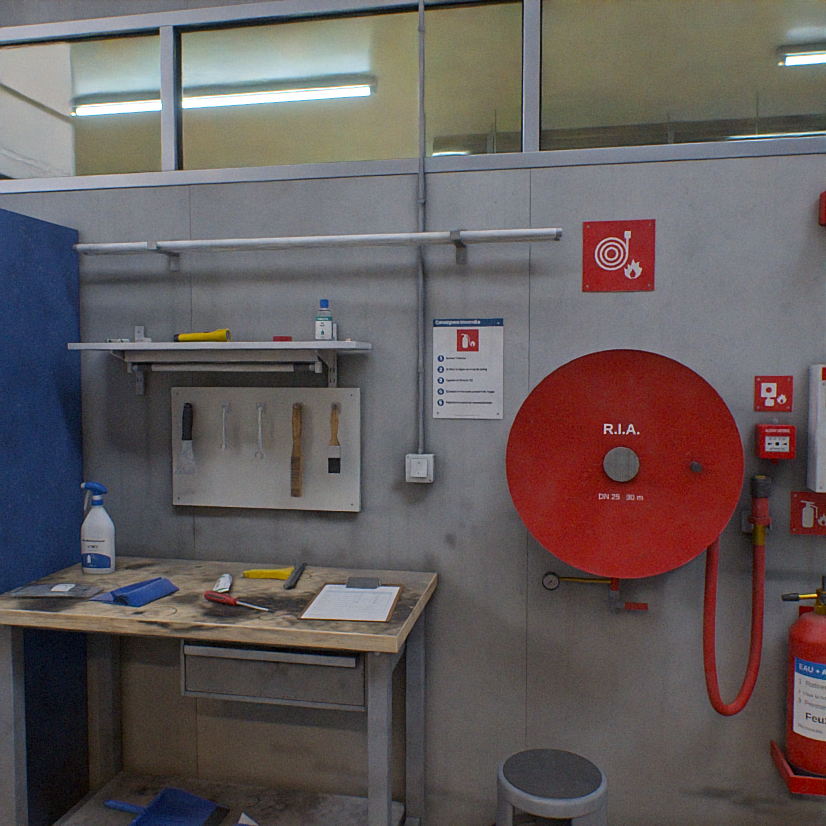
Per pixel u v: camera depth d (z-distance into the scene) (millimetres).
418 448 2358
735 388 2183
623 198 2218
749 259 2160
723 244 2171
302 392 2412
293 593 2151
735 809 2237
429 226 2330
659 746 2271
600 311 2245
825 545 2157
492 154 2281
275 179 2414
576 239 2248
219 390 2466
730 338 2180
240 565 2458
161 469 2540
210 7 2430
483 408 2322
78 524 2571
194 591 2171
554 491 2076
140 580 2283
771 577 2188
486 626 2355
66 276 2496
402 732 2423
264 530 2480
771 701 2205
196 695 2001
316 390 2403
